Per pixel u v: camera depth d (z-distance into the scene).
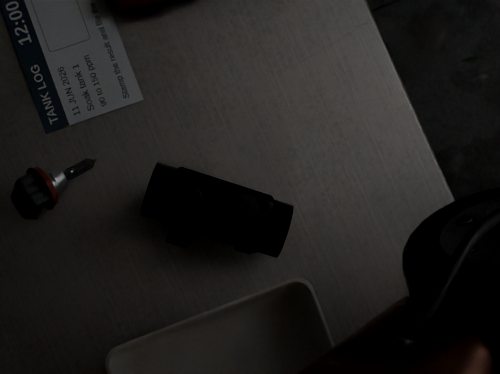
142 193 0.513
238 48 0.526
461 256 0.296
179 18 0.524
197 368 0.505
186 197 0.454
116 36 0.517
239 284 0.514
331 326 0.518
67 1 0.515
